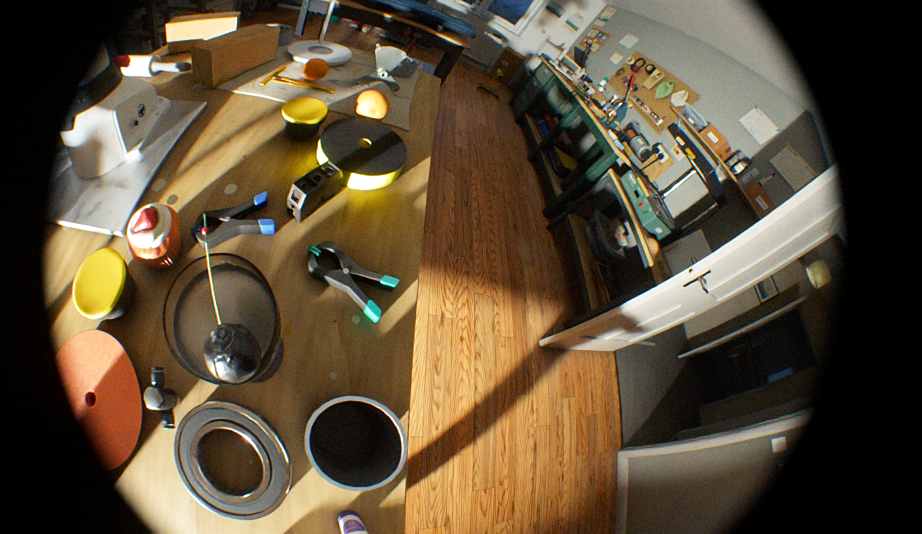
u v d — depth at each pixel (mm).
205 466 129
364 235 361
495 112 2995
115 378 104
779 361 2237
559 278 1941
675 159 1593
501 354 1389
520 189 2285
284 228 308
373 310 297
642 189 1352
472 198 1903
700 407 2369
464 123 2452
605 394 1602
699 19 911
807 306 1226
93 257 113
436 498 850
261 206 298
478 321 1428
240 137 330
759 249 604
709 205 1277
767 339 2665
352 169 367
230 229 252
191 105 289
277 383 223
